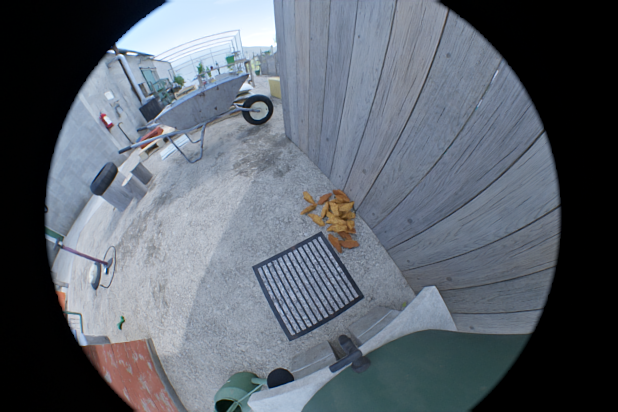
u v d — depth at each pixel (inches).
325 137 27.75
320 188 35.33
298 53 17.21
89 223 30.48
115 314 14.49
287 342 19.32
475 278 9.03
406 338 7.50
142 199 36.04
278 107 65.55
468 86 3.60
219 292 23.33
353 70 12.49
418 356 4.58
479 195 7.39
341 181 31.03
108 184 23.34
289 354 18.14
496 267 6.20
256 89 99.13
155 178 41.38
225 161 42.00
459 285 11.56
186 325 19.00
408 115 10.89
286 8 8.62
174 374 11.82
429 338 5.96
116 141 45.43
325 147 29.81
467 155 7.23
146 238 28.24
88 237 25.68
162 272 24.08
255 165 40.12
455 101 5.56
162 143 54.71
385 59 8.19
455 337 4.35
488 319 6.08
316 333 20.15
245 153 43.51
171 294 21.86
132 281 21.38
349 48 10.11
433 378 2.32
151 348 13.06
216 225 30.51
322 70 16.52
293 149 43.62
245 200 33.82
